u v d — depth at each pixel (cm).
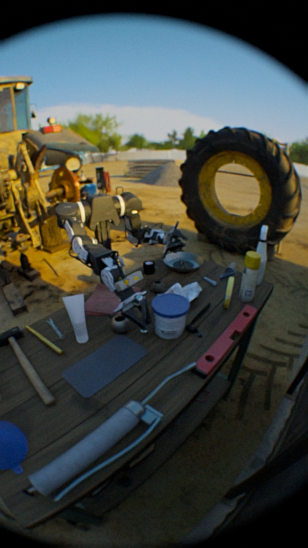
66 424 52.3
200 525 67.6
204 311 86.8
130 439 48.2
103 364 69.6
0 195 257.9
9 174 274.3
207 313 87.0
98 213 105.2
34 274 299.5
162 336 77.6
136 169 1303.5
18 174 287.2
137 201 110.7
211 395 124.8
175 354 71.3
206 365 63.3
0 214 284.2
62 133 285.4
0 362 71.2
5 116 365.0
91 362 70.5
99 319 89.2
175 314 70.8
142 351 73.2
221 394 124.2
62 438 48.6
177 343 75.3
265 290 96.2
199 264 118.4
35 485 32.8
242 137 239.3
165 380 59.1
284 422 111.3
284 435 82.0
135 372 66.6
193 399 58.5
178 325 74.2
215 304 91.3
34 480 33.8
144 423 49.3
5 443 40.9
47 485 33.7
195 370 62.8
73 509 45.6
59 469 36.8
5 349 76.7
